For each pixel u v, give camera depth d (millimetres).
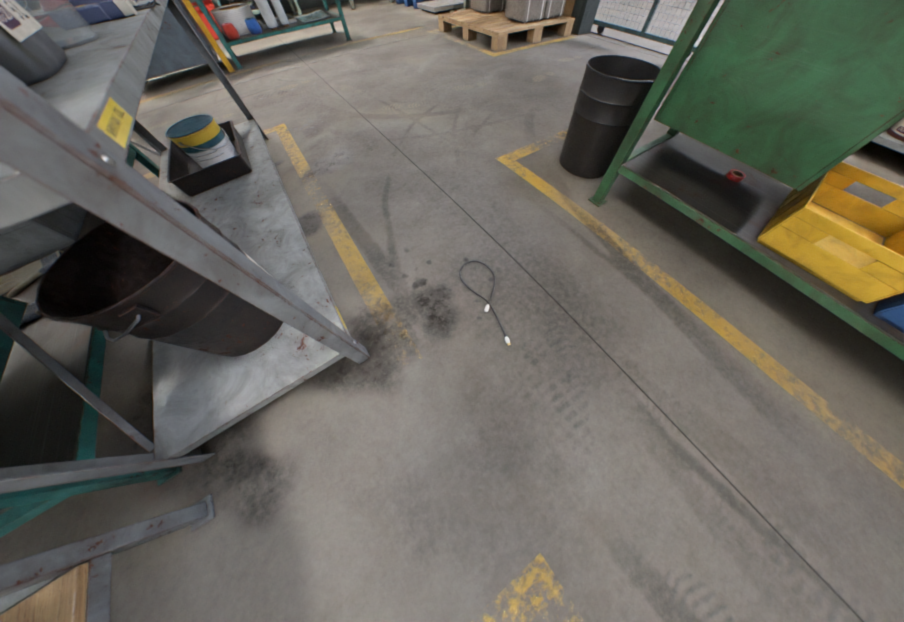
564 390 680
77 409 487
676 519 522
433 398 680
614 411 646
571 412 650
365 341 769
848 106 445
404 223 1022
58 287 398
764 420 615
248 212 923
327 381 708
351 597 475
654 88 672
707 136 660
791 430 599
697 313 783
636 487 558
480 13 2472
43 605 315
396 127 1447
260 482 581
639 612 450
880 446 568
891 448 565
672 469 572
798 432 596
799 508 517
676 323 768
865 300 551
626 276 865
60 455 442
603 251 925
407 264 915
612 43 2298
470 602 469
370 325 796
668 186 812
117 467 424
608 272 876
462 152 1282
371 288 867
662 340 742
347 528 535
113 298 474
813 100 477
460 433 634
